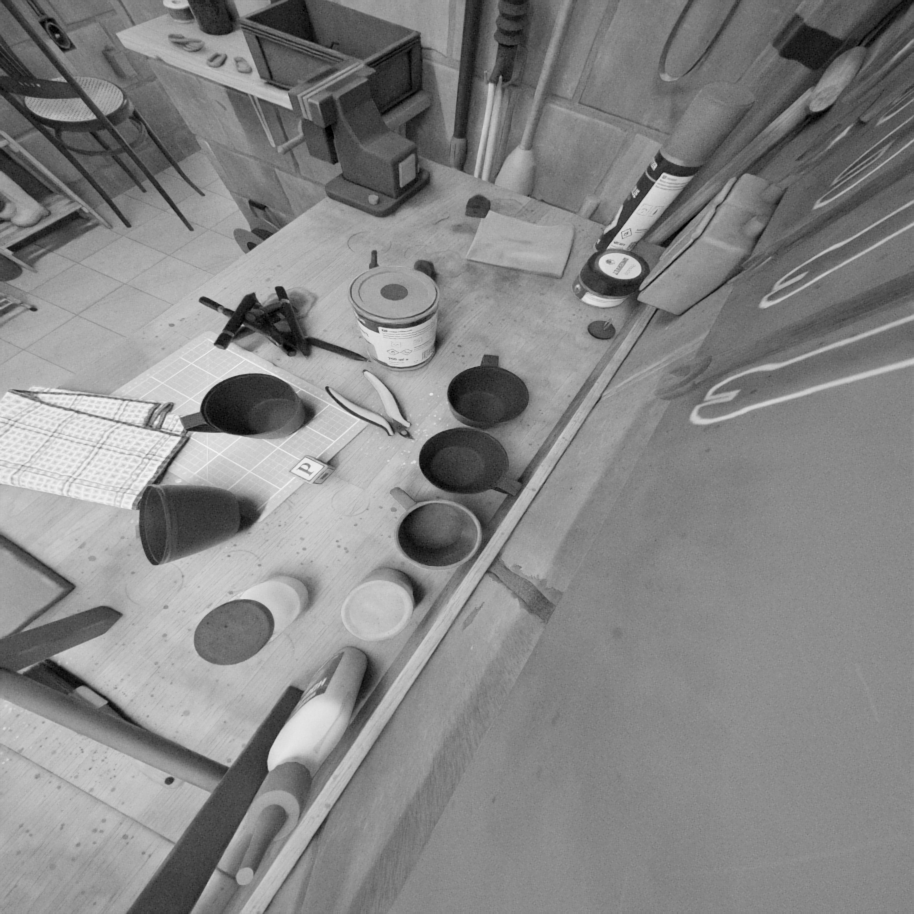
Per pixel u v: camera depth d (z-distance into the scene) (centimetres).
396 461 36.8
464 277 46.6
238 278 43.6
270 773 18.0
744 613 7.2
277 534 33.3
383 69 58.2
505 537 30.1
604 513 18.7
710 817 5.5
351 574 32.6
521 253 48.1
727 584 7.9
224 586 31.4
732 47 47.1
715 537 9.1
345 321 42.6
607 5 48.4
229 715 28.1
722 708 6.4
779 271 16.5
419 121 74.2
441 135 75.0
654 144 60.7
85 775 26.2
